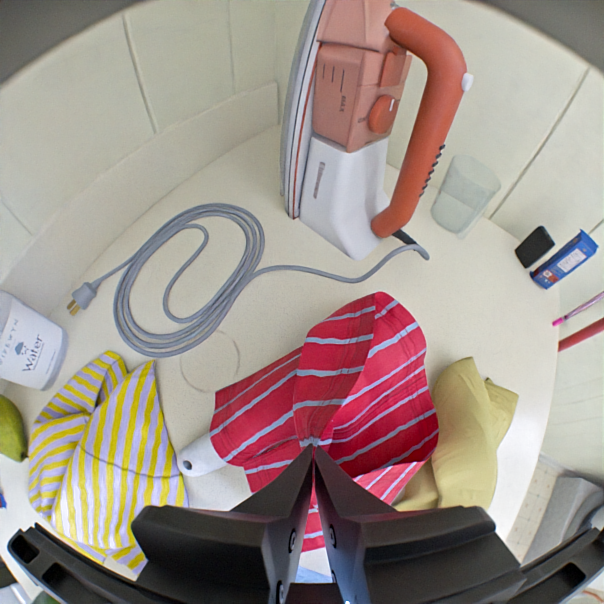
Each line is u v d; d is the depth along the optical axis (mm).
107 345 208
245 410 166
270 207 309
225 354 221
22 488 105
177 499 149
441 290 274
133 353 209
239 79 293
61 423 140
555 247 303
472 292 277
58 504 94
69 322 212
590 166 182
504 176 287
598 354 354
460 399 176
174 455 171
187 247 271
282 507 54
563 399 532
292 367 177
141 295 238
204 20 172
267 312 244
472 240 320
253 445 161
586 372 409
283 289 257
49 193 158
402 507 163
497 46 154
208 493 162
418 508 164
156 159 260
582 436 578
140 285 244
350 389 124
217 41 212
